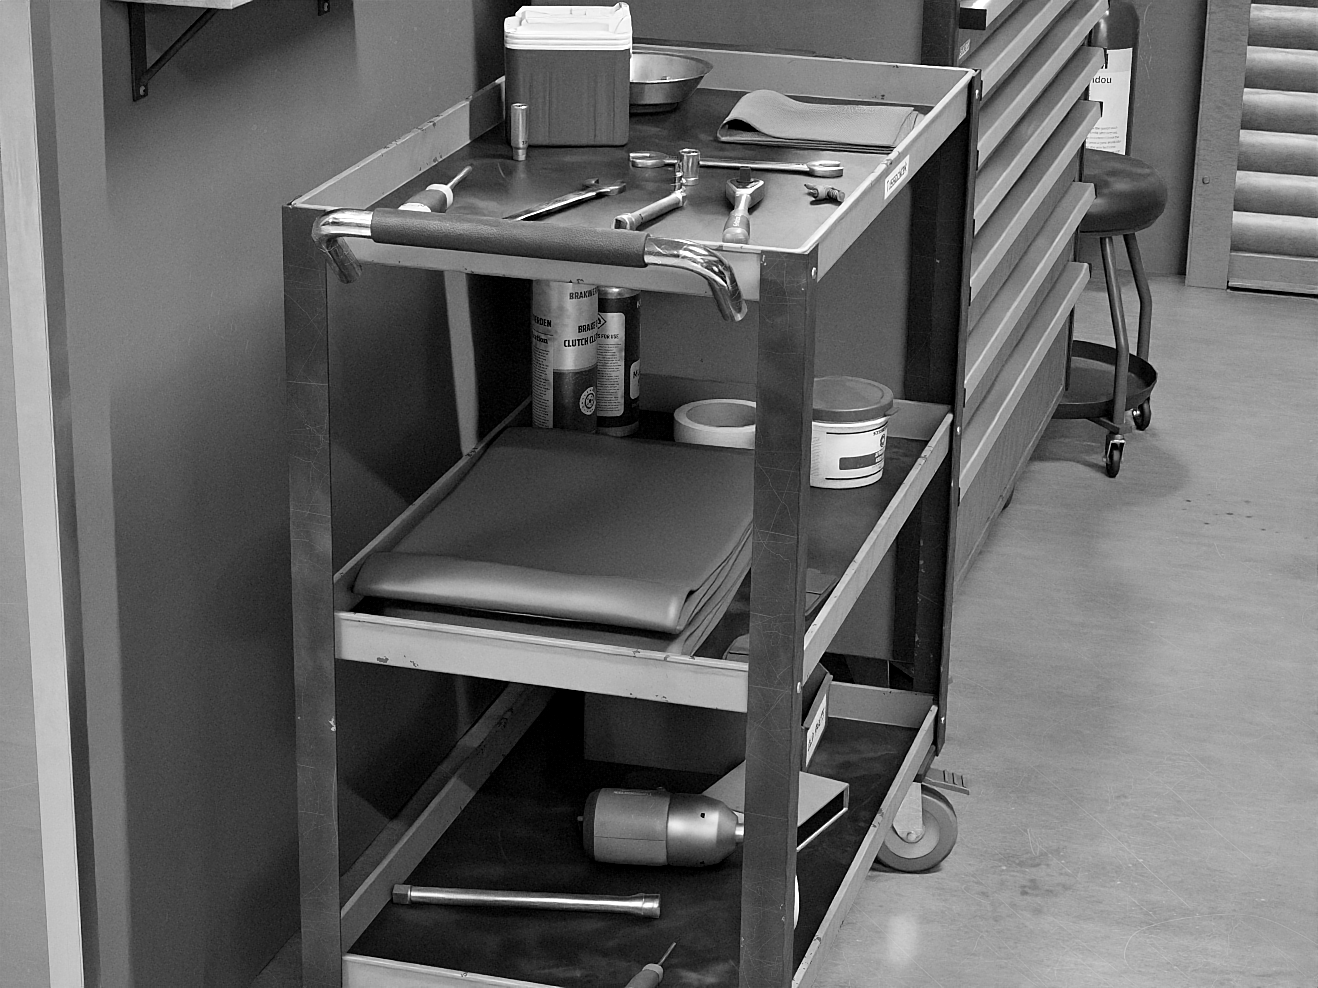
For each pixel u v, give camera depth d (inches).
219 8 92.97
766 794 95.96
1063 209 157.02
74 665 97.29
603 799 112.19
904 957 118.78
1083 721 140.73
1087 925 121.59
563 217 99.14
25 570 96.06
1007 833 129.40
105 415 97.64
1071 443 179.16
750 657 94.53
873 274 125.46
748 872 97.08
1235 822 130.82
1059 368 165.09
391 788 128.81
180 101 100.52
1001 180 131.81
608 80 107.80
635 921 108.68
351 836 124.64
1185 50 209.97
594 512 107.26
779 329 90.65
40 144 91.02
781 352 90.88
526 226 88.69
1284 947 120.13
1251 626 152.27
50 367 93.30
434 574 99.18
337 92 113.98
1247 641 150.38
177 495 103.84
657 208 98.86
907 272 125.02
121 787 102.06
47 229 92.08
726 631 101.46
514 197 101.57
